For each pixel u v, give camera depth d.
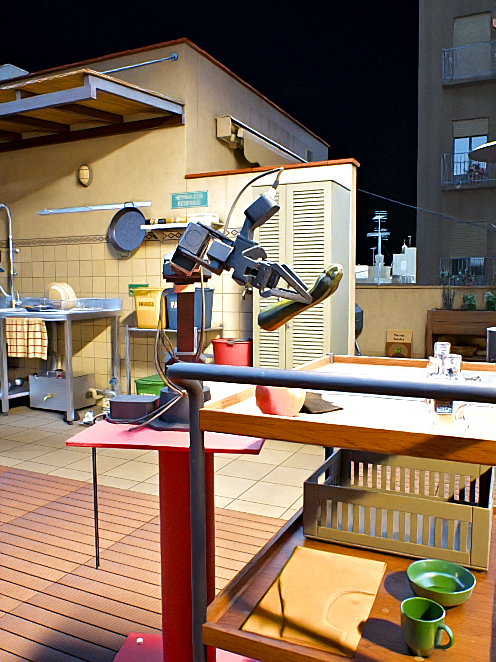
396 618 0.977
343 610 1.001
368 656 0.876
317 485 1.264
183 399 1.336
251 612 0.995
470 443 0.722
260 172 4.342
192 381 0.866
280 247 3.818
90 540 2.445
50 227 5.291
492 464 0.713
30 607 1.925
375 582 1.092
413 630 0.860
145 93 4.110
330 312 3.703
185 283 1.255
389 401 1.064
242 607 1.015
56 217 5.251
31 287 5.440
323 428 0.806
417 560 1.186
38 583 2.085
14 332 4.538
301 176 4.204
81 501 2.889
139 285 4.890
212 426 0.885
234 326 4.528
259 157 5.249
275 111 6.297
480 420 0.911
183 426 1.314
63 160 5.166
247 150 5.005
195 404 0.892
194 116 4.716
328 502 1.448
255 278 0.824
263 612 0.995
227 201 4.481
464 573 1.057
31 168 5.341
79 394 4.931
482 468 1.387
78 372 5.148
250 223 0.852
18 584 2.079
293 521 1.331
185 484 1.346
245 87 5.583
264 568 1.157
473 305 6.785
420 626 0.854
